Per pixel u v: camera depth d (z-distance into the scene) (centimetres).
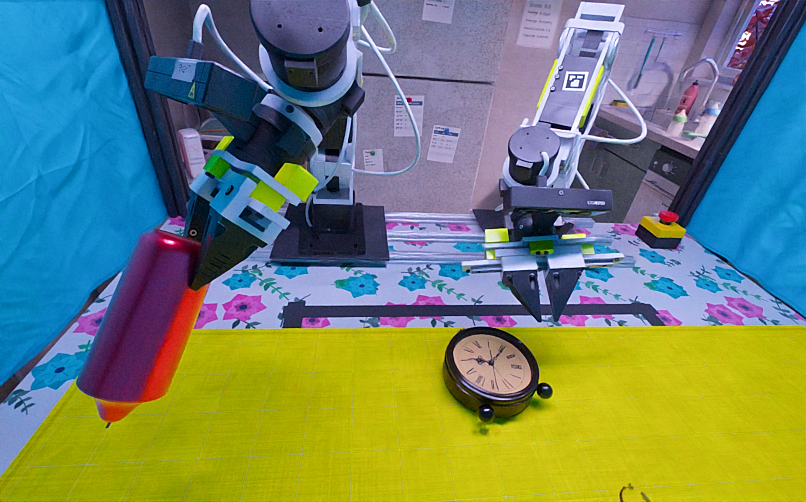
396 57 152.5
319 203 72.0
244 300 62.1
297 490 38.7
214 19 198.5
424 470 41.4
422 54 152.9
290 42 22.6
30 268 48.3
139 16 62.8
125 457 39.9
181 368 49.9
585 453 44.7
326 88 27.6
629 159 207.2
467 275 73.5
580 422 48.1
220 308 60.1
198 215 32.8
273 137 29.5
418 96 161.9
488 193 274.8
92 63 59.5
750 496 42.1
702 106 214.0
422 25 147.2
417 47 151.3
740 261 83.9
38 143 49.8
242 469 39.9
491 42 153.2
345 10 23.3
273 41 22.5
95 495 36.8
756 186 81.1
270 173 29.8
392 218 88.8
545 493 40.5
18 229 46.5
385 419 46.2
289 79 24.0
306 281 67.7
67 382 46.8
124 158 68.3
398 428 45.3
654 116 241.0
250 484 38.8
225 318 58.3
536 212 45.3
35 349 49.6
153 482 38.1
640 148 199.4
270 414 45.4
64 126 52.8
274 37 22.5
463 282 71.5
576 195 43.5
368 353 54.7
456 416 47.3
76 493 36.8
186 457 40.4
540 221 47.5
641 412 50.2
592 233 93.2
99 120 61.5
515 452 44.0
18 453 39.4
